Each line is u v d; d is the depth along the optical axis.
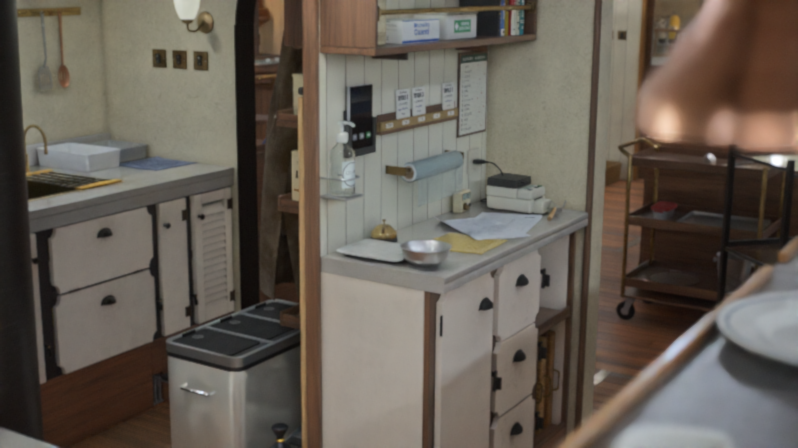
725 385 1.019
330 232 3.140
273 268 3.822
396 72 3.333
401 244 3.035
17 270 3.111
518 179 3.714
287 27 3.580
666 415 0.948
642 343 5.198
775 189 5.530
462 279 2.992
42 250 3.782
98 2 4.799
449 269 2.988
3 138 3.004
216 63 4.517
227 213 4.573
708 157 5.242
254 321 3.758
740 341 1.073
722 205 5.686
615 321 5.533
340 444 3.208
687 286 5.447
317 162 3.035
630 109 9.328
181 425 3.563
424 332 2.971
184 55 4.594
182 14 4.375
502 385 3.364
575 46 3.656
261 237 3.825
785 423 0.931
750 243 4.672
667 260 5.907
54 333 3.918
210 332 3.637
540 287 3.877
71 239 3.865
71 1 4.669
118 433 4.112
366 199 3.280
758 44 0.632
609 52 3.682
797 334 1.152
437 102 3.571
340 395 3.173
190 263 4.449
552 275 3.842
